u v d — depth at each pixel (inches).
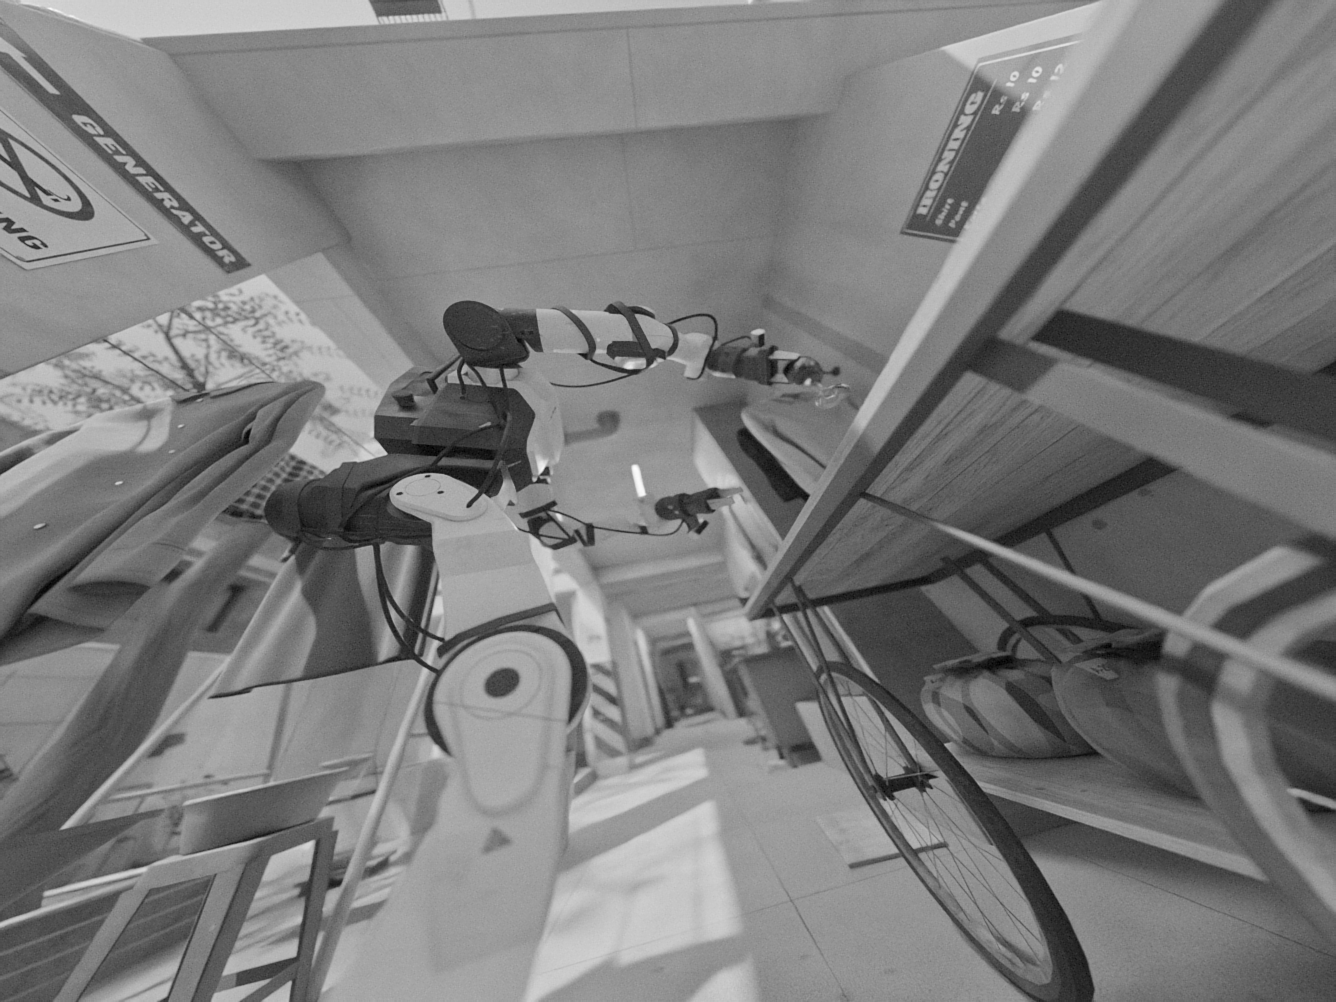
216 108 35.26
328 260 47.52
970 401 15.24
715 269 67.27
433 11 35.67
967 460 20.17
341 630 32.16
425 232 54.31
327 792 38.37
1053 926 16.61
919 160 36.61
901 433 14.01
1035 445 20.17
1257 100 7.54
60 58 24.00
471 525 17.56
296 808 35.49
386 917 8.87
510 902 9.00
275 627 32.89
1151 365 10.02
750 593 149.17
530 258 59.93
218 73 33.59
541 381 27.36
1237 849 11.90
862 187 43.88
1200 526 25.70
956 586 48.24
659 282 67.37
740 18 36.61
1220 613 8.56
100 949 27.55
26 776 58.30
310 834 35.94
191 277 28.09
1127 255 10.29
